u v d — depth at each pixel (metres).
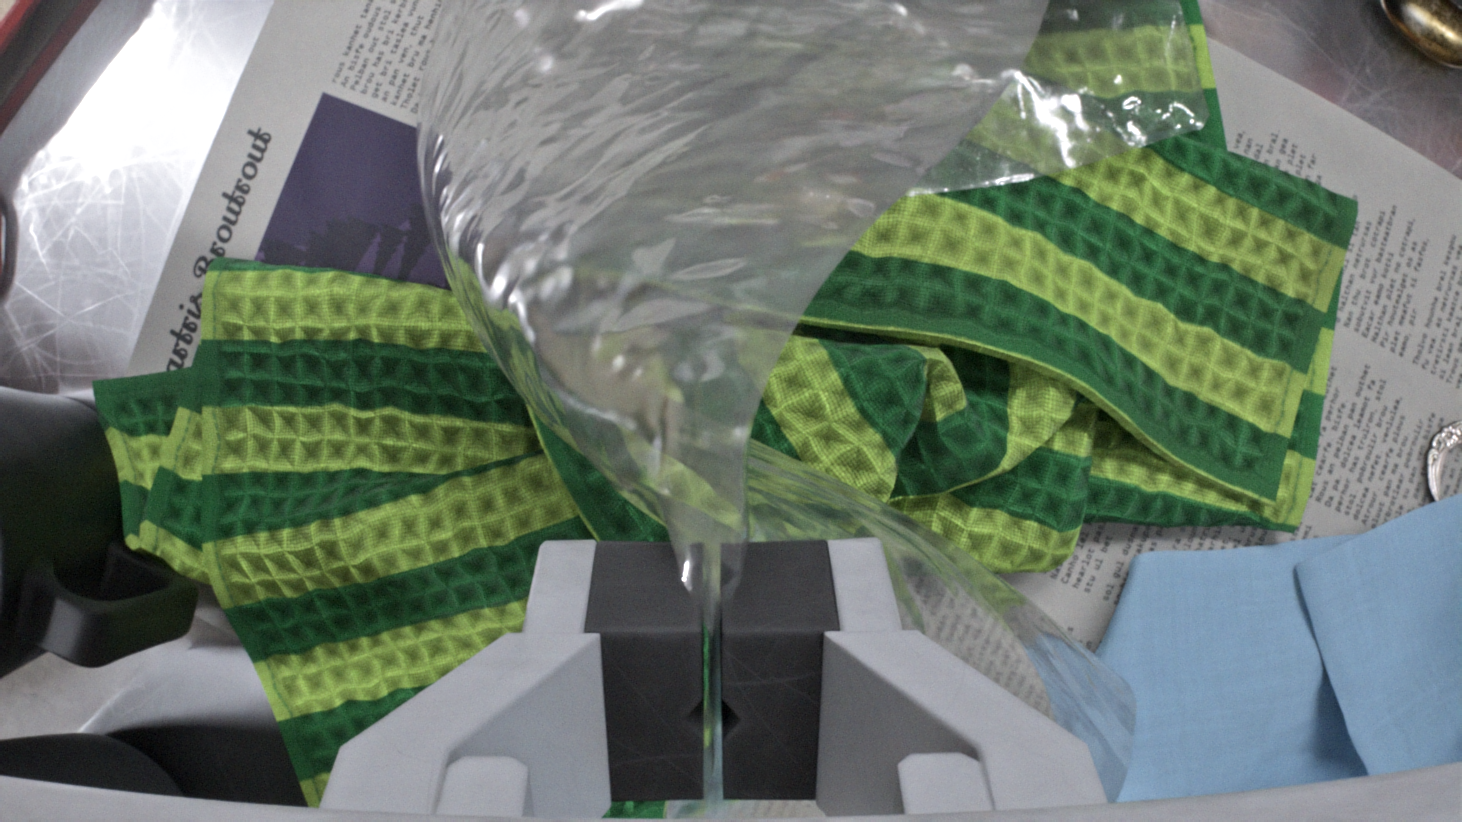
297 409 0.325
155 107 0.336
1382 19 0.316
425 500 0.309
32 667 0.343
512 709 0.092
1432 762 0.301
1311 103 0.317
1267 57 0.319
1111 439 0.311
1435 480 0.315
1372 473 0.320
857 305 0.291
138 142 0.336
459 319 0.315
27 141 0.338
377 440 0.325
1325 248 0.310
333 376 0.322
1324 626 0.312
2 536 0.251
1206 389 0.312
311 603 0.324
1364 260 0.318
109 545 0.311
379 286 0.318
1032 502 0.303
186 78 0.335
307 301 0.317
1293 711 0.310
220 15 0.334
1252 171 0.309
